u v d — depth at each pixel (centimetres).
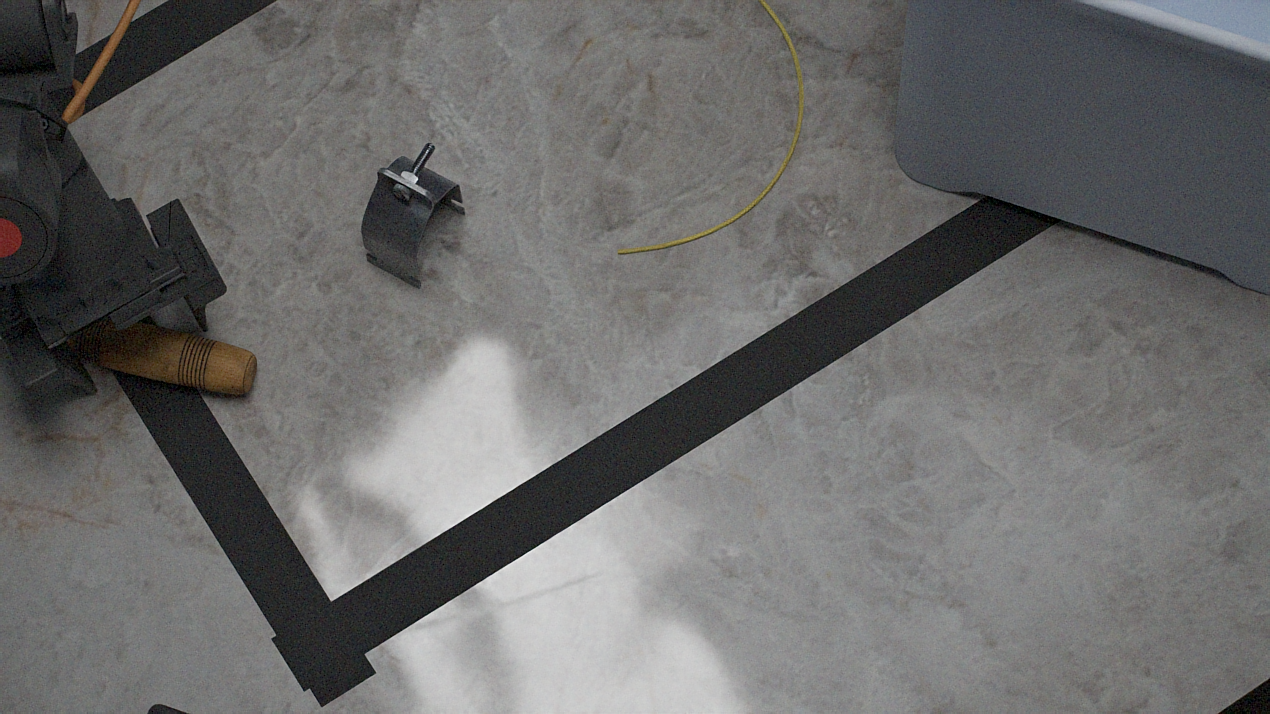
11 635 160.2
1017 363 164.8
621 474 162.9
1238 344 165.1
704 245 166.7
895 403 164.1
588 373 164.5
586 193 167.6
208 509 162.2
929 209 167.3
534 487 162.6
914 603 160.9
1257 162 147.2
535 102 169.1
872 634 160.4
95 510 162.2
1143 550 161.7
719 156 168.2
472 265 166.3
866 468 163.0
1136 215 160.5
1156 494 162.6
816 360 164.8
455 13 170.7
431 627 160.4
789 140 168.5
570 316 165.5
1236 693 159.5
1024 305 165.7
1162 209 158.3
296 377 164.4
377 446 163.3
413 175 158.1
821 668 159.8
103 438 163.4
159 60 169.8
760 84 169.5
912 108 157.5
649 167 168.0
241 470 162.9
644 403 164.0
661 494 162.6
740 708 159.2
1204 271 166.3
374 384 164.3
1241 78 137.9
